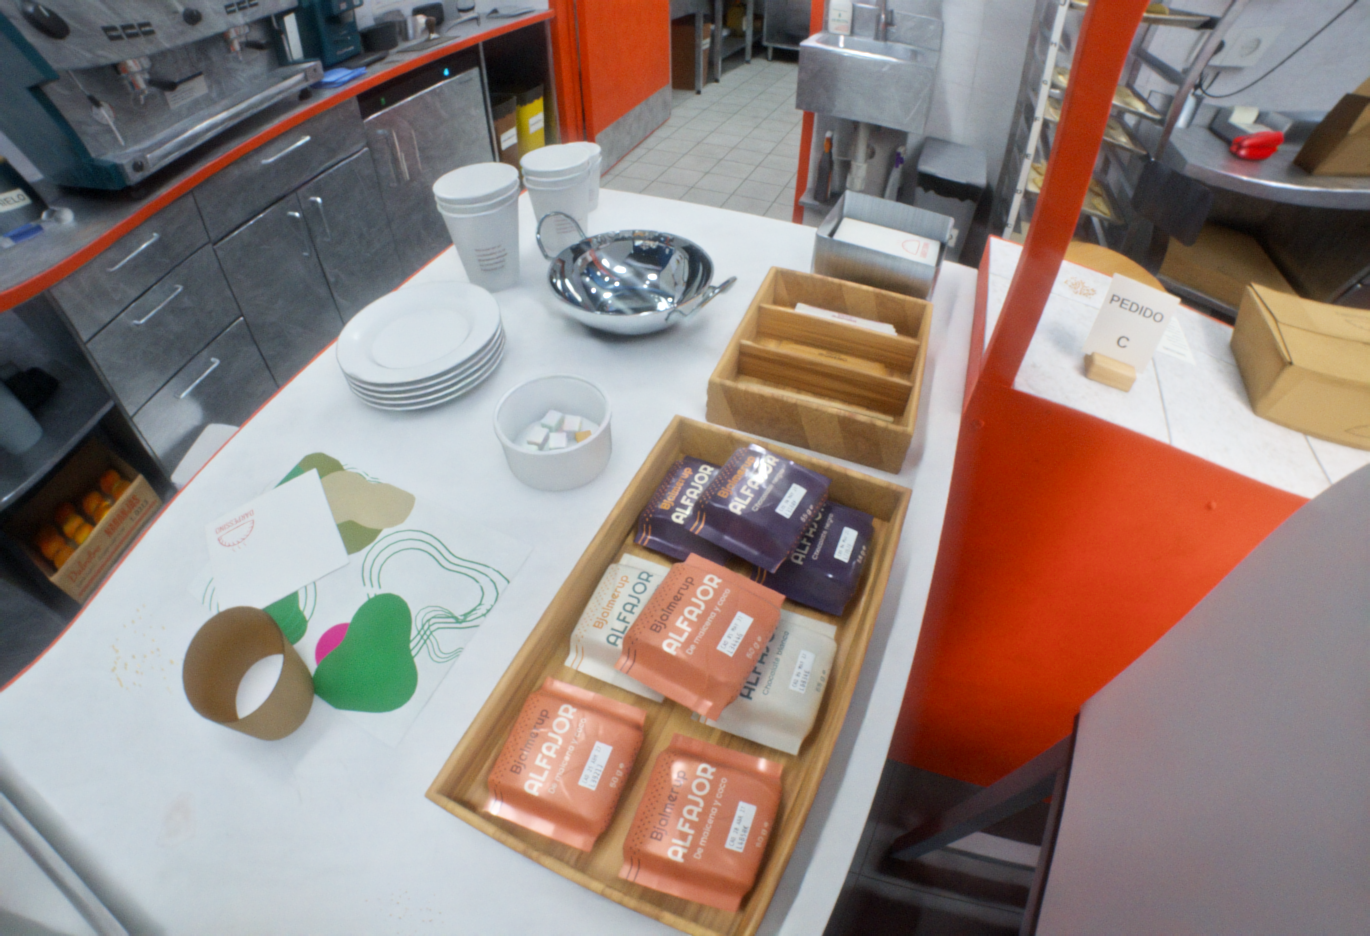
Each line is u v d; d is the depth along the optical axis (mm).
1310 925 223
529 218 833
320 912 289
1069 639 696
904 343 567
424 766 362
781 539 399
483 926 295
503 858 324
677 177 2983
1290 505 425
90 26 939
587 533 482
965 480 604
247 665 398
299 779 349
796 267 731
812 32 1946
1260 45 1313
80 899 267
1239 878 249
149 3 1000
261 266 1539
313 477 522
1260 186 1154
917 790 1125
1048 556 621
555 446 522
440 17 2147
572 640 394
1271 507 436
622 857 321
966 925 917
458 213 619
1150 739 374
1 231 1090
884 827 1080
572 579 404
